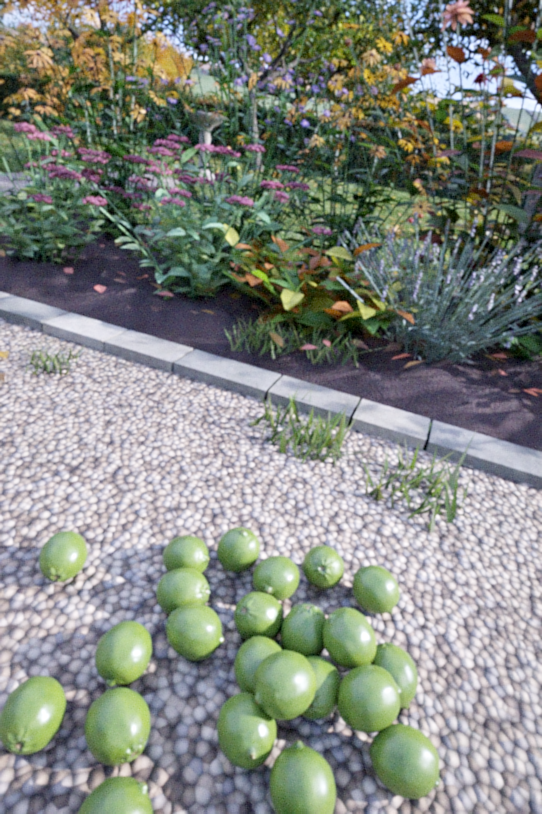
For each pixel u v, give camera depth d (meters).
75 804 0.458
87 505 0.808
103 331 1.388
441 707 0.590
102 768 0.487
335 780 0.506
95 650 0.592
